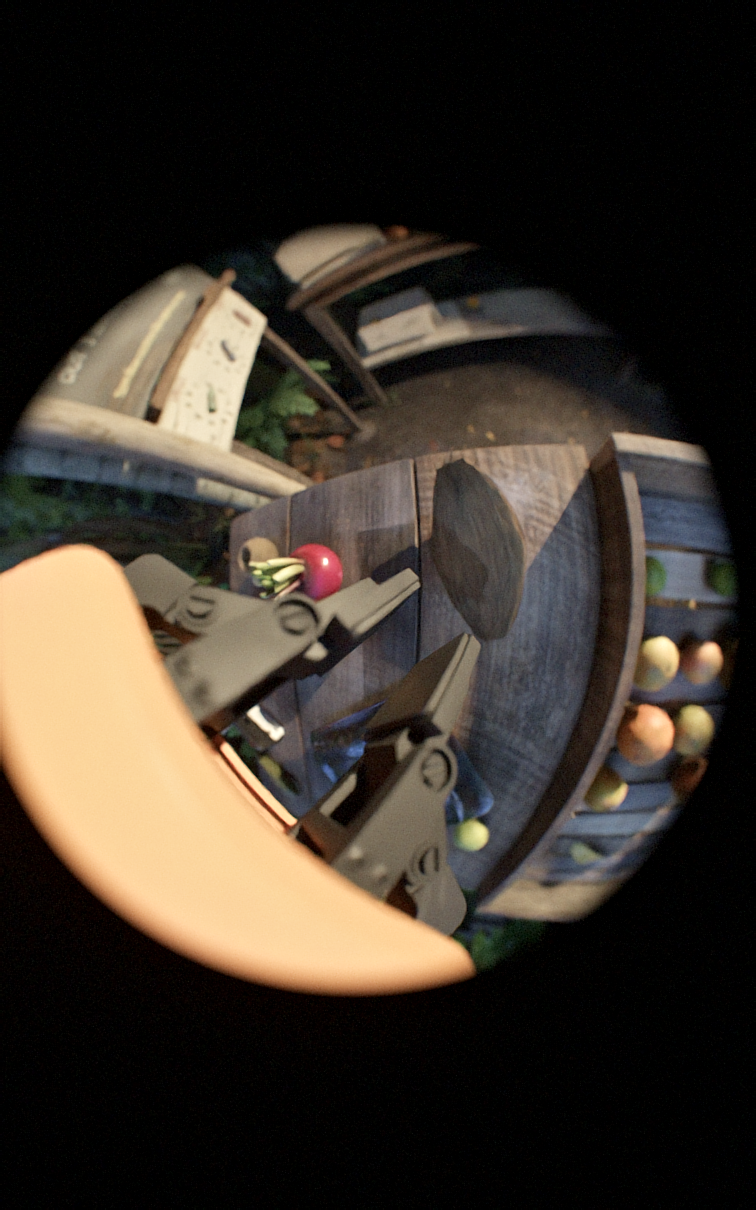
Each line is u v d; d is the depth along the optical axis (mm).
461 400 786
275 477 505
